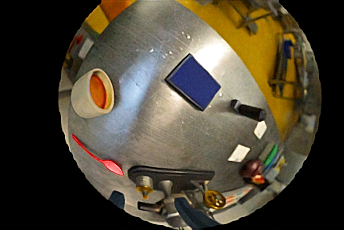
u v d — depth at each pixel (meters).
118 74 0.119
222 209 0.297
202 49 0.159
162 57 0.139
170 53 0.142
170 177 0.161
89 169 0.097
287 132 3.604
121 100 0.127
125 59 0.119
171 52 0.142
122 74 0.122
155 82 0.142
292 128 4.008
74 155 0.075
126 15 0.101
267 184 0.208
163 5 0.119
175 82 0.138
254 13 1.329
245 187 0.373
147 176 0.144
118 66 0.117
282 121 2.553
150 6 0.112
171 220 0.057
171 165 0.174
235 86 0.198
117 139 0.130
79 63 0.406
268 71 1.627
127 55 0.119
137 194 0.154
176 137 0.167
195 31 0.149
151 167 0.156
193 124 0.175
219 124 0.197
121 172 0.126
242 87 0.206
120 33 0.107
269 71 1.646
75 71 0.396
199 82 0.150
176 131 0.166
